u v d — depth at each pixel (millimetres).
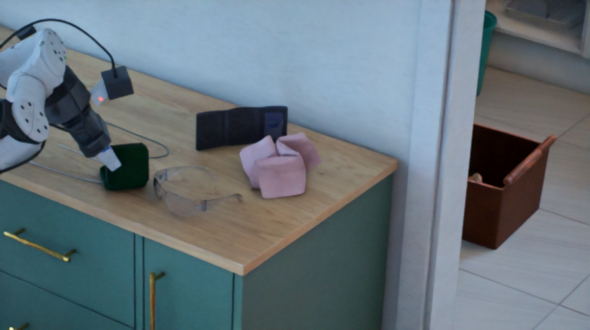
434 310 3223
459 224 3199
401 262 3191
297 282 2912
